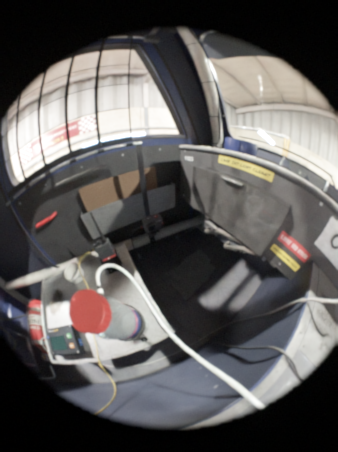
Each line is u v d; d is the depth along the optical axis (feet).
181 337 1.195
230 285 1.791
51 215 0.945
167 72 0.555
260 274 1.850
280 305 0.502
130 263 1.303
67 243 1.347
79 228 1.382
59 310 0.726
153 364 0.835
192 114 1.263
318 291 0.230
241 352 0.374
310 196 0.372
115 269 1.282
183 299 1.681
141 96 5.478
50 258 1.218
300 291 0.369
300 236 0.520
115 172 1.300
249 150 0.857
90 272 1.225
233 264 2.125
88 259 1.459
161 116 7.600
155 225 1.483
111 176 1.299
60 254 1.329
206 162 1.109
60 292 0.914
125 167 1.337
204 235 2.796
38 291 1.173
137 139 1.181
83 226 1.411
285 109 3.817
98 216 1.382
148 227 1.451
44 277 1.005
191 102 1.091
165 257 2.346
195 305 1.588
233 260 2.198
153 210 1.872
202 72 0.482
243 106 8.932
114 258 1.243
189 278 1.899
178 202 2.242
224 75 3.319
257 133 10.154
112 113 5.430
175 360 0.898
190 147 1.161
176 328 1.311
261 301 0.951
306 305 0.224
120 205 1.496
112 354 0.509
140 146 1.022
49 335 0.355
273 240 0.771
